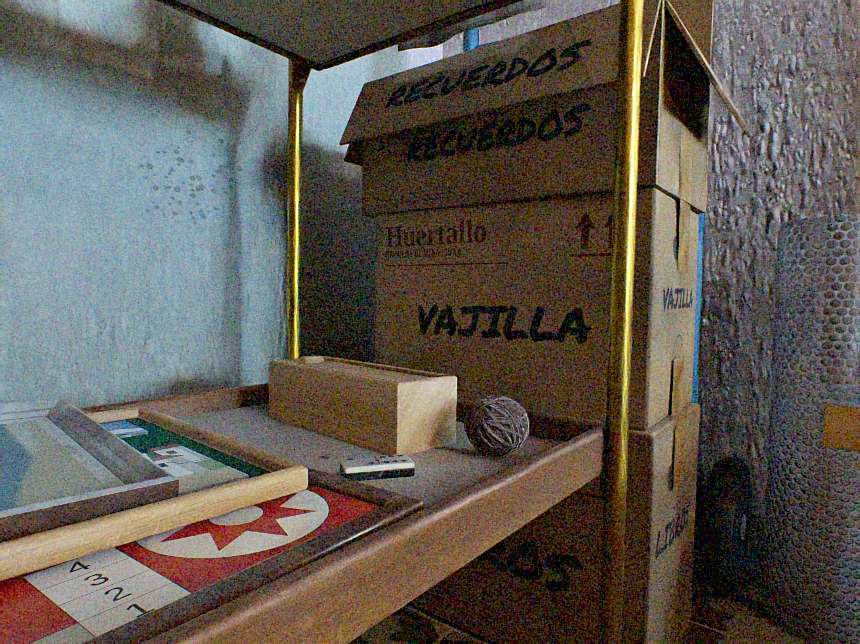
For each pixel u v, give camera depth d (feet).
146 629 0.605
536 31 1.856
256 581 0.713
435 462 1.406
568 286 1.841
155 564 0.774
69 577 0.735
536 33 1.852
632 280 1.443
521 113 1.906
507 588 1.995
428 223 2.183
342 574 0.727
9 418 1.210
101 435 1.077
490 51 1.954
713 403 2.858
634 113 1.416
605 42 1.649
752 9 2.707
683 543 2.054
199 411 1.909
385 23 1.906
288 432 1.682
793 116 2.616
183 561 0.784
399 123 2.084
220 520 0.928
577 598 1.835
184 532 0.879
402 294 2.276
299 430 1.709
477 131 2.019
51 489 0.868
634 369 1.718
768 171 2.683
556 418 1.653
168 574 0.748
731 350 2.801
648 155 1.647
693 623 2.229
